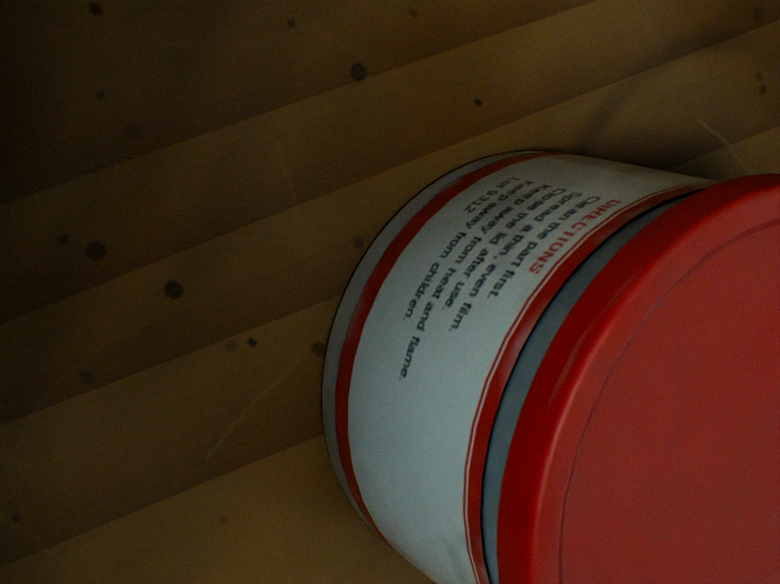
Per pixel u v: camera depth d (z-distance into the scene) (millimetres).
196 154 226
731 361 201
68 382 222
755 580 217
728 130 292
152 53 217
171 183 224
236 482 245
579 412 184
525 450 187
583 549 193
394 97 244
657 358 192
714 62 285
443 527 215
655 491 199
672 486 200
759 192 194
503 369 201
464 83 251
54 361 220
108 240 221
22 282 214
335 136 239
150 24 216
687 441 200
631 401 191
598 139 272
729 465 206
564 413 183
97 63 212
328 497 257
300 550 256
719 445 204
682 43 279
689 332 195
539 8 257
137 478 234
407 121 247
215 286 233
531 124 262
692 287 193
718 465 205
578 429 184
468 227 229
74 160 214
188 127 224
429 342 219
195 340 234
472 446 204
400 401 223
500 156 255
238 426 242
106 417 228
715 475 205
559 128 266
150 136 220
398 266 235
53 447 224
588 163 240
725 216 191
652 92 277
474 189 239
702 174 291
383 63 241
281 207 237
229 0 222
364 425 234
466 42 250
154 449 234
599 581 197
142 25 215
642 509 198
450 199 240
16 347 216
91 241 219
